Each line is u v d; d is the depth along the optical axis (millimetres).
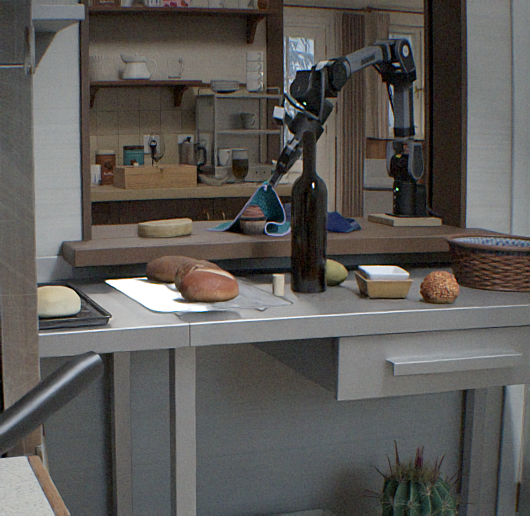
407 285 2144
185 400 1987
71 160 2393
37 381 1087
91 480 2581
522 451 2902
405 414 2784
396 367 2037
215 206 4849
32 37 1005
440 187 2772
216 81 5031
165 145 5278
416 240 2514
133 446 2592
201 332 1934
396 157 2734
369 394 2072
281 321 1973
